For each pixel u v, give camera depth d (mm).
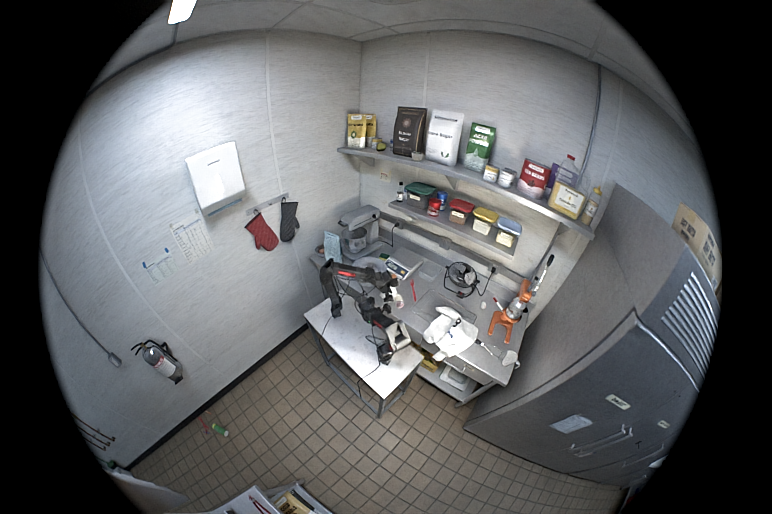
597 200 700
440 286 1557
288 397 1620
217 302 1205
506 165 1010
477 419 1183
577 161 692
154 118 389
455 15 451
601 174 614
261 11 305
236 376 1581
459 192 1319
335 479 1091
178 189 712
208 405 1331
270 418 1431
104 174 260
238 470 951
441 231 1589
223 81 580
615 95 279
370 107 1345
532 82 609
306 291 1966
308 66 884
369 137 1390
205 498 542
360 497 977
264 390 1630
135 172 441
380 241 1975
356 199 1946
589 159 631
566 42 254
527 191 839
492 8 287
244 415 1392
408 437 1413
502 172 865
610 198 610
